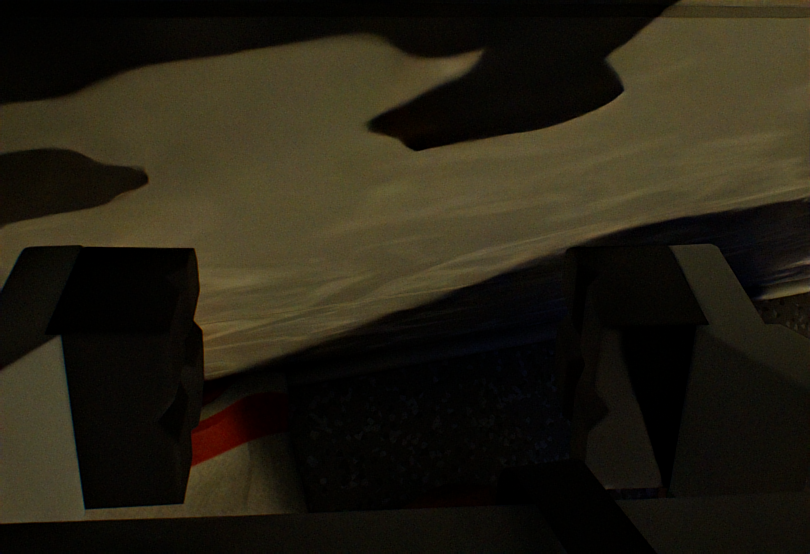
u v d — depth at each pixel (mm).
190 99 85
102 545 56
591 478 63
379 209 142
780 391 90
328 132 102
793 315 497
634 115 122
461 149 120
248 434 351
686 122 131
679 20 92
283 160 108
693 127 134
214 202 119
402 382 393
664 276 104
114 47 72
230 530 58
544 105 109
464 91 99
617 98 113
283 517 60
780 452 91
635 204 183
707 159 157
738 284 103
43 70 73
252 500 349
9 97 76
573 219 185
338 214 139
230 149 101
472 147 120
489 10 80
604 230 206
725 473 97
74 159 93
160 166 101
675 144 142
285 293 197
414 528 59
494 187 144
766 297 486
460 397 403
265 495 351
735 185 186
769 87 122
